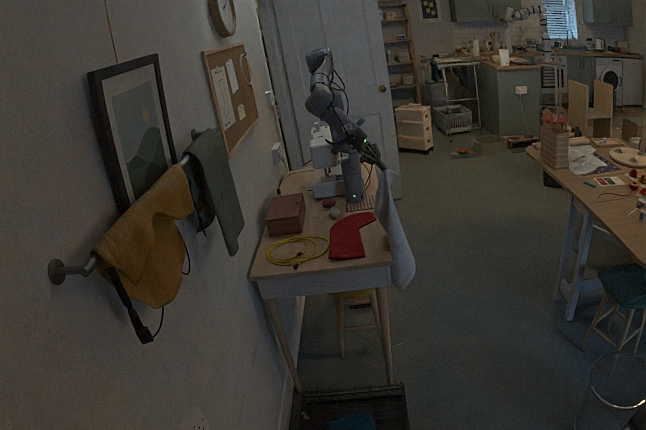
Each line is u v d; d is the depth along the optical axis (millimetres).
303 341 2197
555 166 1888
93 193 680
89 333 605
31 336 461
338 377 1918
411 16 5482
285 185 2298
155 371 796
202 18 1336
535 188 3294
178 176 871
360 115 3234
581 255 1684
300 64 3070
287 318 2116
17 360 419
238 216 1224
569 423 1341
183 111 1139
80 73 645
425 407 1650
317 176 2098
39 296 497
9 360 403
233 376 1241
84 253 632
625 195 1522
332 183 1998
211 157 1049
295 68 3076
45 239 532
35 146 522
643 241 1208
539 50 5214
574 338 1759
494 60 4327
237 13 1820
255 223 1777
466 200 3328
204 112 1310
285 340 1710
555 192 3162
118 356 676
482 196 3341
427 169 4061
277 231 1771
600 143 2081
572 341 1746
